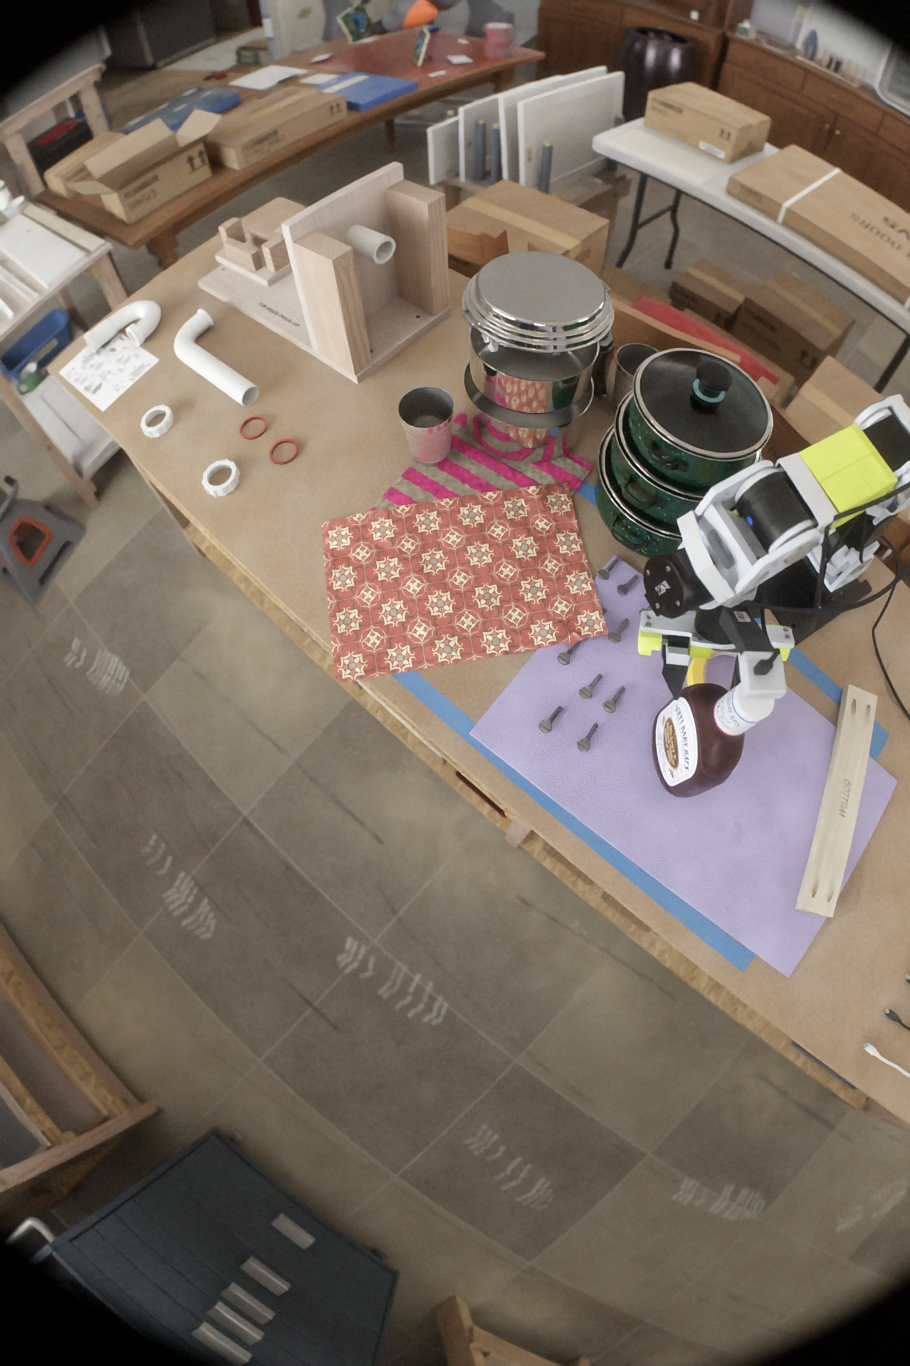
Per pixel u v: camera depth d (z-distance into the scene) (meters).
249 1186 1.107
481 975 1.508
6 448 2.034
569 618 0.863
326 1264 0.989
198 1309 0.609
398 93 1.570
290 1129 1.358
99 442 1.800
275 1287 0.788
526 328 0.708
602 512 0.886
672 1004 1.479
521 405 0.829
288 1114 1.373
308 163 2.614
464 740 0.818
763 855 0.767
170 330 1.059
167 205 1.383
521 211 1.352
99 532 1.894
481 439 0.922
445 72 1.660
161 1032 1.427
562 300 0.717
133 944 1.502
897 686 0.843
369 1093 1.402
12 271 1.285
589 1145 1.356
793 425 0.922
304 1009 1.470
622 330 1.007
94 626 1.789
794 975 0.720
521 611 0.871
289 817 1.626
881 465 0.502
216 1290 0.689
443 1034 1.458
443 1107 1.394
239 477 0.941
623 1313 1.151
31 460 2.006
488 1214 1.287
